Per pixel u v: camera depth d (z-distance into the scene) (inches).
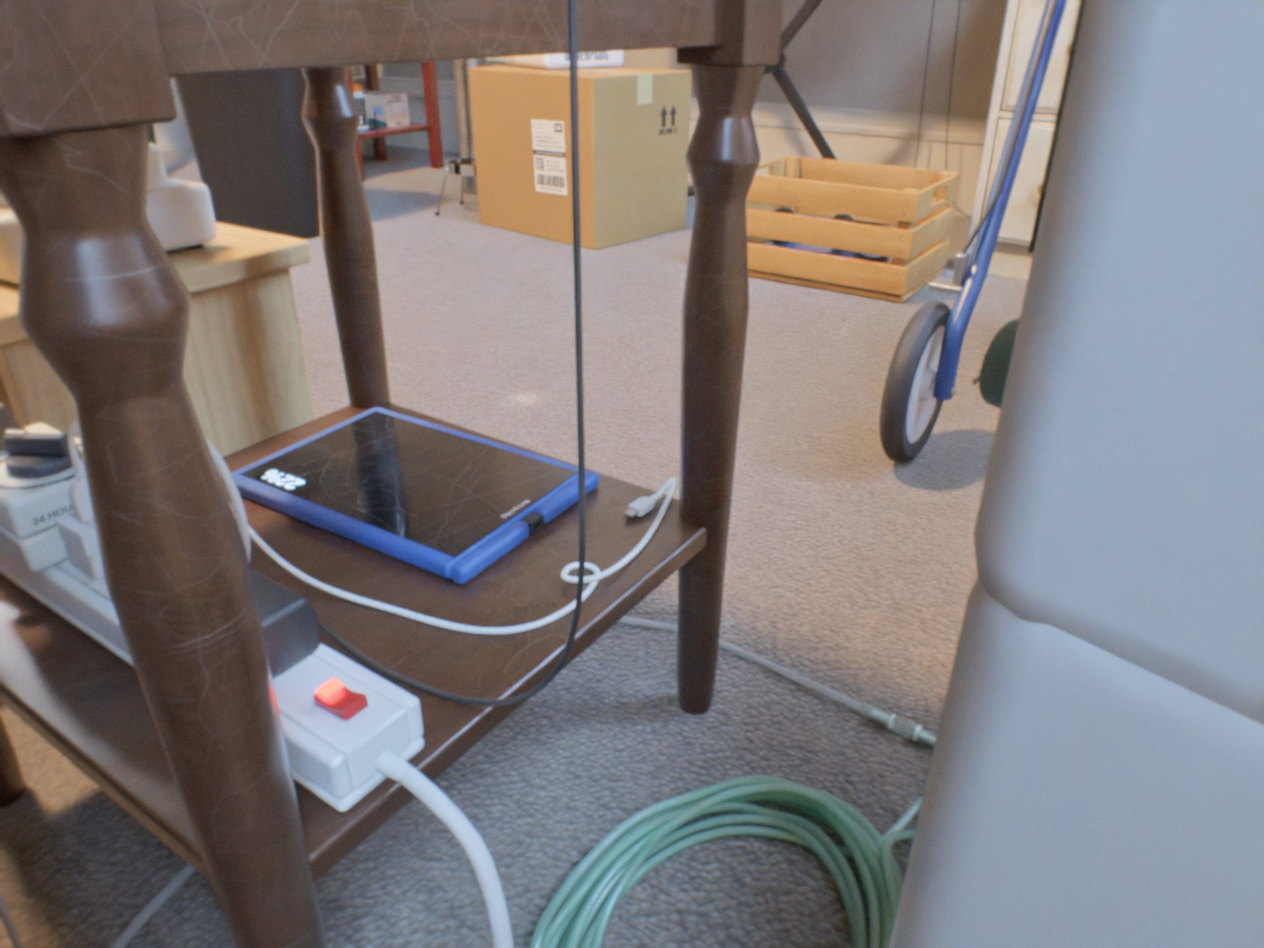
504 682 18.09
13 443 19.34
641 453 42.37
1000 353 9.15
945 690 27.83
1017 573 7.91
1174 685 7.24
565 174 76.38
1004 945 9.34
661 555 22.32
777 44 18.88
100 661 18.51
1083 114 6.46
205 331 28.25
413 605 20.37
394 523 22.62
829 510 37.74
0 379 31.22
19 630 19.38
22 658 18.56
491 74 78.40
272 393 31.02
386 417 28.40
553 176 77.44
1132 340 6.57
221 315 28.58
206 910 20.80
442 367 52.13
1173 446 6.58
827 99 95.63
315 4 10.44
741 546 35.17
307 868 14.02
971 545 35.38
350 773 14.95
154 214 26.97
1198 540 6.65
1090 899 8.36
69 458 19.51
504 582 21.21
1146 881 7.85
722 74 18.41
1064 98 7.09
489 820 23.24
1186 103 5.85
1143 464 6.78
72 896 21.06
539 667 18.55
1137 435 6.75
